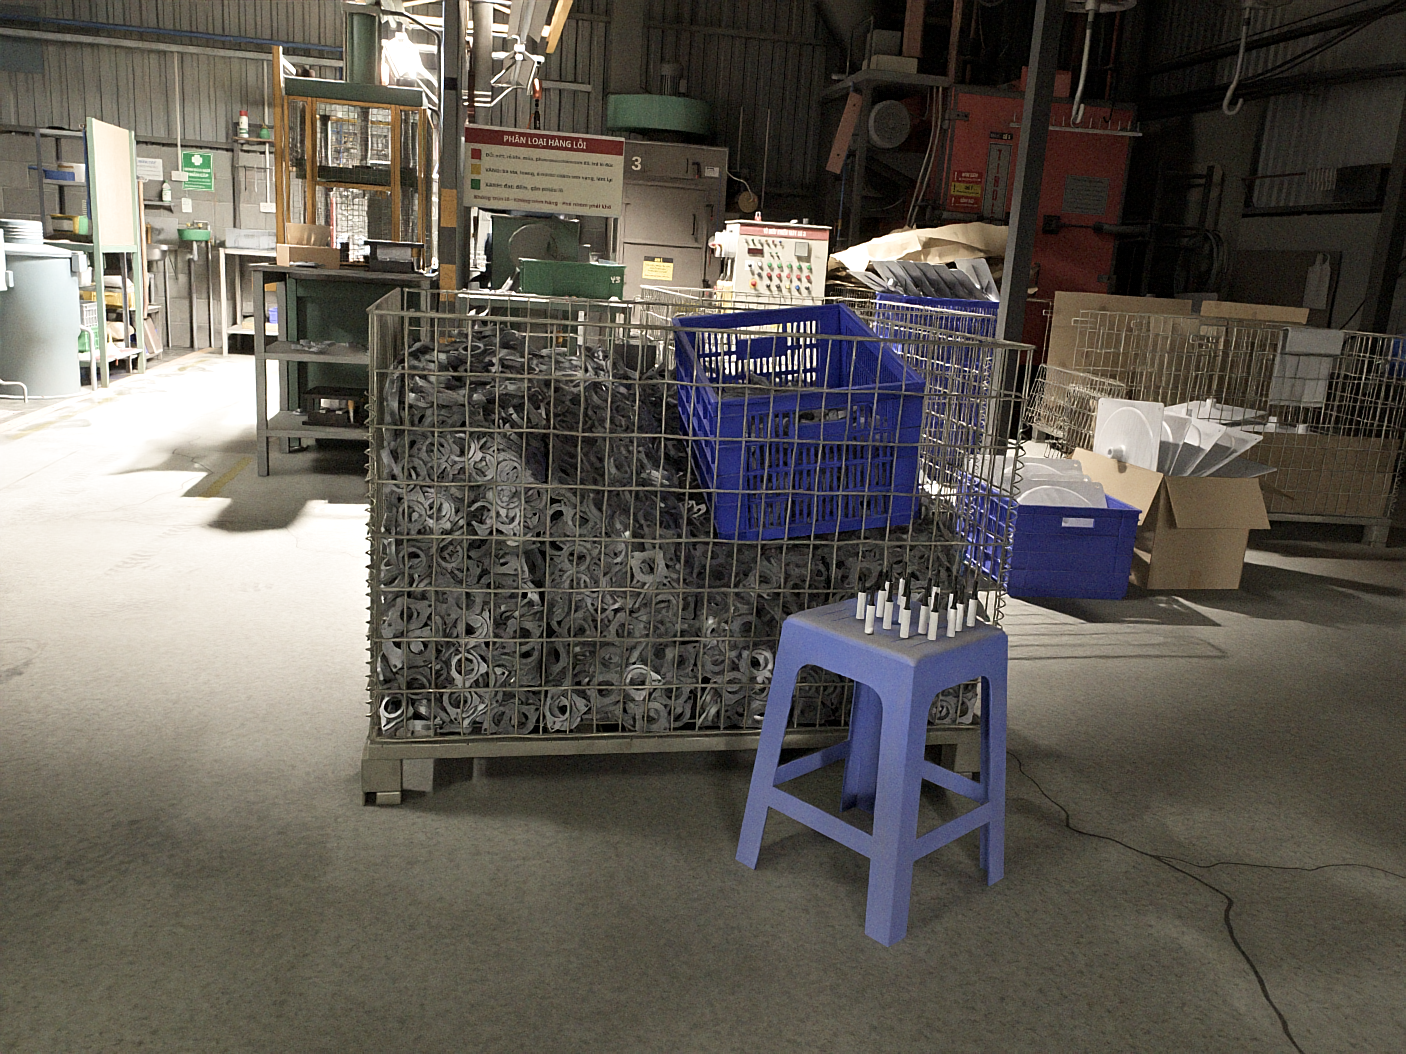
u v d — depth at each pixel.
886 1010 1.584
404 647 1.992
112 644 2.757
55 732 2.265
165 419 5.993
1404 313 7.432
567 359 2.592
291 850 1.891
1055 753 2.492
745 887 1.872
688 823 2.072
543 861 1.910
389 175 5.343
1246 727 2.719
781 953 1.699
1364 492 4.816
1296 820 2.249
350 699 2.525
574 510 2.014
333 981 1.566
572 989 1.583
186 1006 1.495
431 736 2.061
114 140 7.064
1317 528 5.178
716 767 2.310
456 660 2.038
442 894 1.793
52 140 9.121
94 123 6.622
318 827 1.970
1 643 2.715
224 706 2.443
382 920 1.714
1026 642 3.249
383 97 5.131
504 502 1.989
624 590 2.042
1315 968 1.753
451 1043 1.460
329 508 4.282
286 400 5.241
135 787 2.066
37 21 8.849
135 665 2.636
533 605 2.056
